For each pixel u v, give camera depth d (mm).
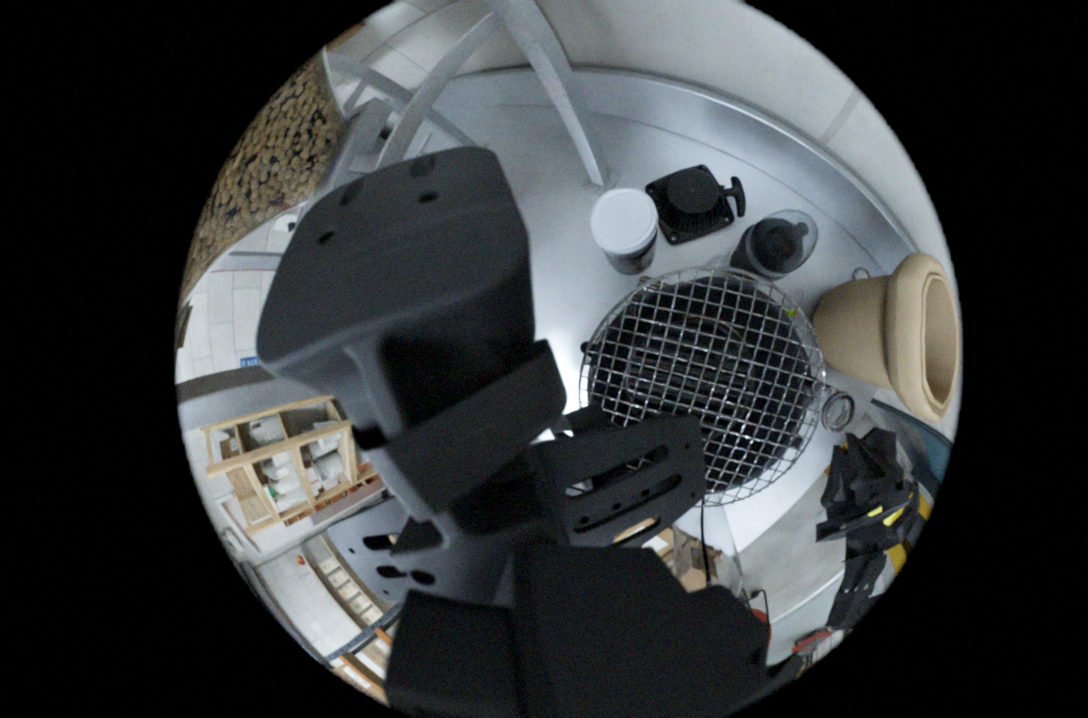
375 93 338
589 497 69
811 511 921
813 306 250
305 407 1201
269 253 176
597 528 70
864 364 153
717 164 267
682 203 264
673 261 318
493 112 378
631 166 313
